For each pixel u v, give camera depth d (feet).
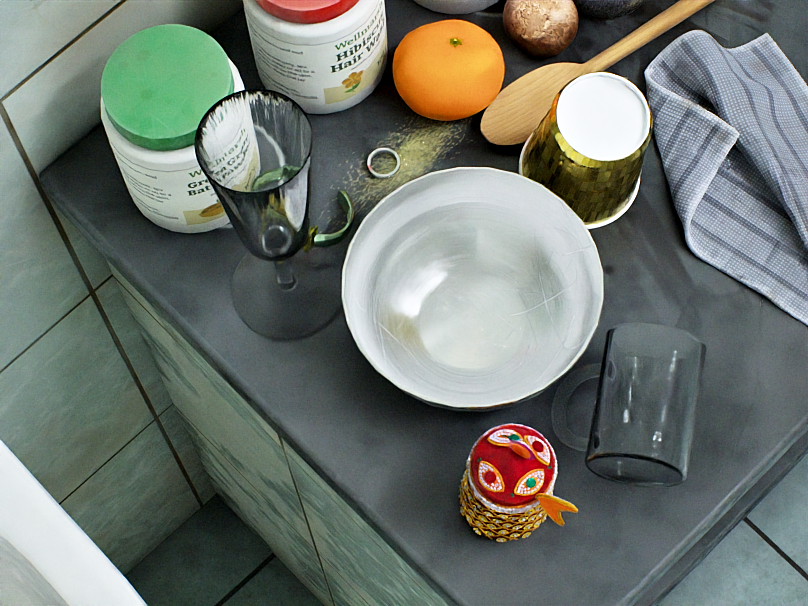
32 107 3.538
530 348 3.532
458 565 3.390
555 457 3.221
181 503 5.982
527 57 3.795
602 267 3.608
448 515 3.428
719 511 3.416
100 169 3.734
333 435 3.497
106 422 4.996
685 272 3.597
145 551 6.063
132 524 5.768
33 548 3.331
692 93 3.709
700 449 3.458
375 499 3.445
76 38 3.476
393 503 3.441
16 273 3.984
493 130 3.703
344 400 3.523
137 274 3.642
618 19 3.823
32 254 3.978
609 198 3.520
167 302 3.615
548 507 3.180
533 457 3.135
